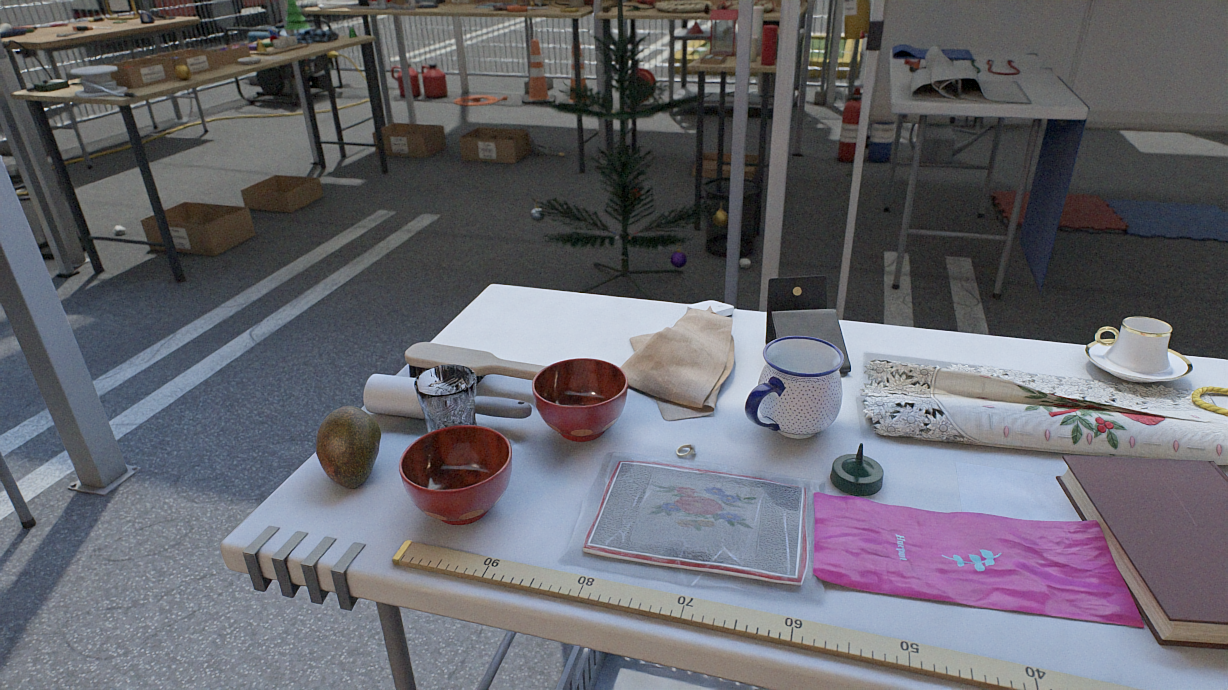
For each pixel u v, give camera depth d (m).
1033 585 0.765
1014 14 3.981
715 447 0.979
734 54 3.573
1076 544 0.813
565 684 1.335
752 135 5.319
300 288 3.266
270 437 2.333
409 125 5.217
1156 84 3.957
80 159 5.036
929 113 2.700
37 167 3.320
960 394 1.025
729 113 5.903
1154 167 4.474
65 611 1.765
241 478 2.165
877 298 3.074
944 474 0.925
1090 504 0.851
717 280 3.255
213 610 1.756
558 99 6.469
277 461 2.229
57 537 1.977
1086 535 0.820
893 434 0.980
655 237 2.961
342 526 0.867
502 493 0.851
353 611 1.743
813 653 0.707
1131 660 0.697
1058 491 0.895
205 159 5.038
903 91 2.862
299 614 1.739
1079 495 0.873
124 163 4.982
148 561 1.895
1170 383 1.089
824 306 1.196
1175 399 1.048
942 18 4.073
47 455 2.280
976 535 0.825
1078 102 2.636
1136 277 3.193
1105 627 0.728
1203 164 4.499
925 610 0.748
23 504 1.984
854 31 4.114
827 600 0.761
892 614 0.744
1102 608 0.742
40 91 3.087
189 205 3.848
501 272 3.372
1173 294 3.050
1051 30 3.970
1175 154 4.686
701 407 1.043
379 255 3.565
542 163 4.829
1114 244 3.501
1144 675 0.683
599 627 0.743
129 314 3.080
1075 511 0.865
